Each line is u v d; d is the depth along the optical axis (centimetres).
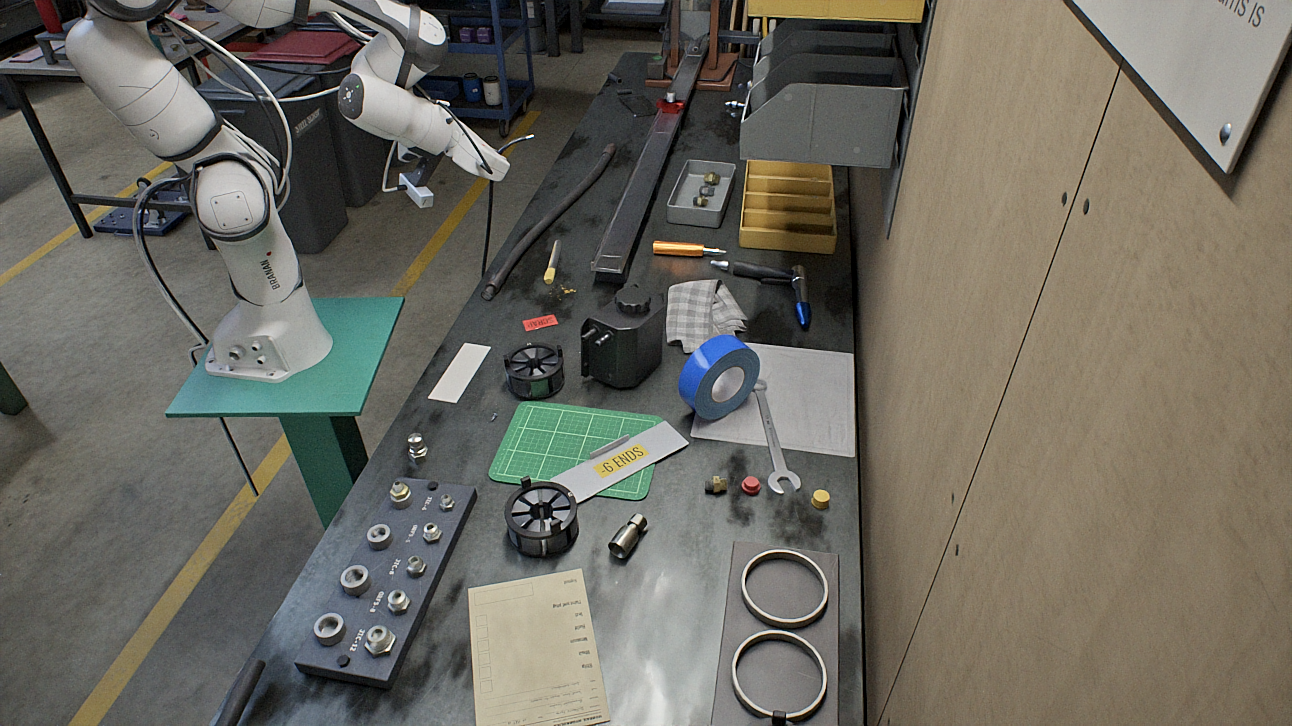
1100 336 40.6
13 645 192.0
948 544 66.5
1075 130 47.2
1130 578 34.5
